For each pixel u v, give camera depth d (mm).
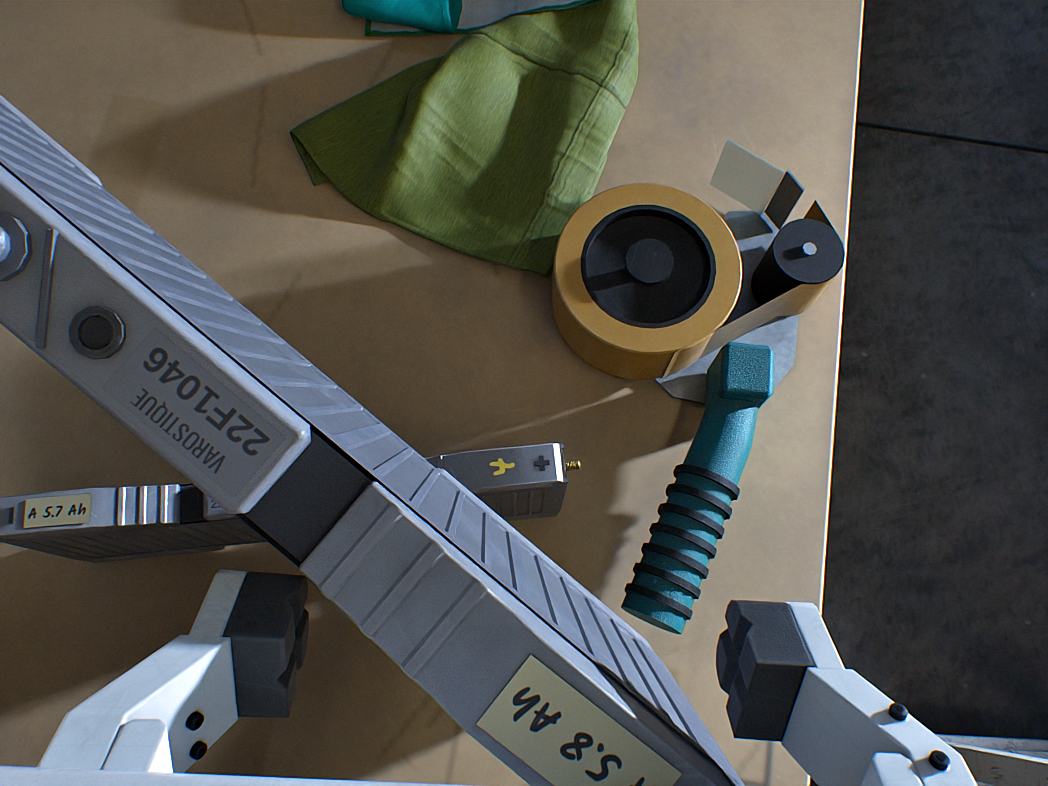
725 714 487
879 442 1421
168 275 176
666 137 595
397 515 142
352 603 142
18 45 612
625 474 526
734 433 490
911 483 1402
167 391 141
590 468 527
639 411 538
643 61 612
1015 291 1501
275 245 568
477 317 555
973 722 1297
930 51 1644
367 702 487
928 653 1325
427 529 144
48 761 112
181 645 132
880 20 1664
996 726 1295
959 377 1455
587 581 507
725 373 493
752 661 143
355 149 584
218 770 476
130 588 504
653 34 619
